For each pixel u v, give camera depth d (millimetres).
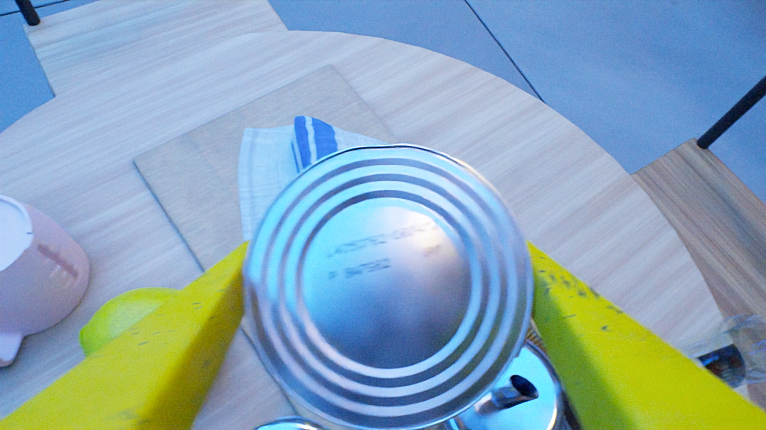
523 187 540
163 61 565
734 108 887
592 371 108
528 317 148
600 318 123
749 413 91
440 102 579
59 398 96
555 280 142
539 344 446
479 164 547
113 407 93
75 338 431
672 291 505
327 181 158
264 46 588
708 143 945
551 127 579
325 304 151
